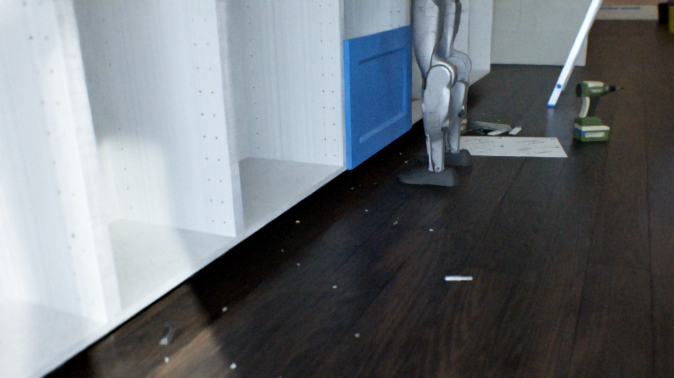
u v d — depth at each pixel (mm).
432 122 1970
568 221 1709
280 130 1992
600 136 2505
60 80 948
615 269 1426
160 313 1295
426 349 1142
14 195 1079
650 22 8112
